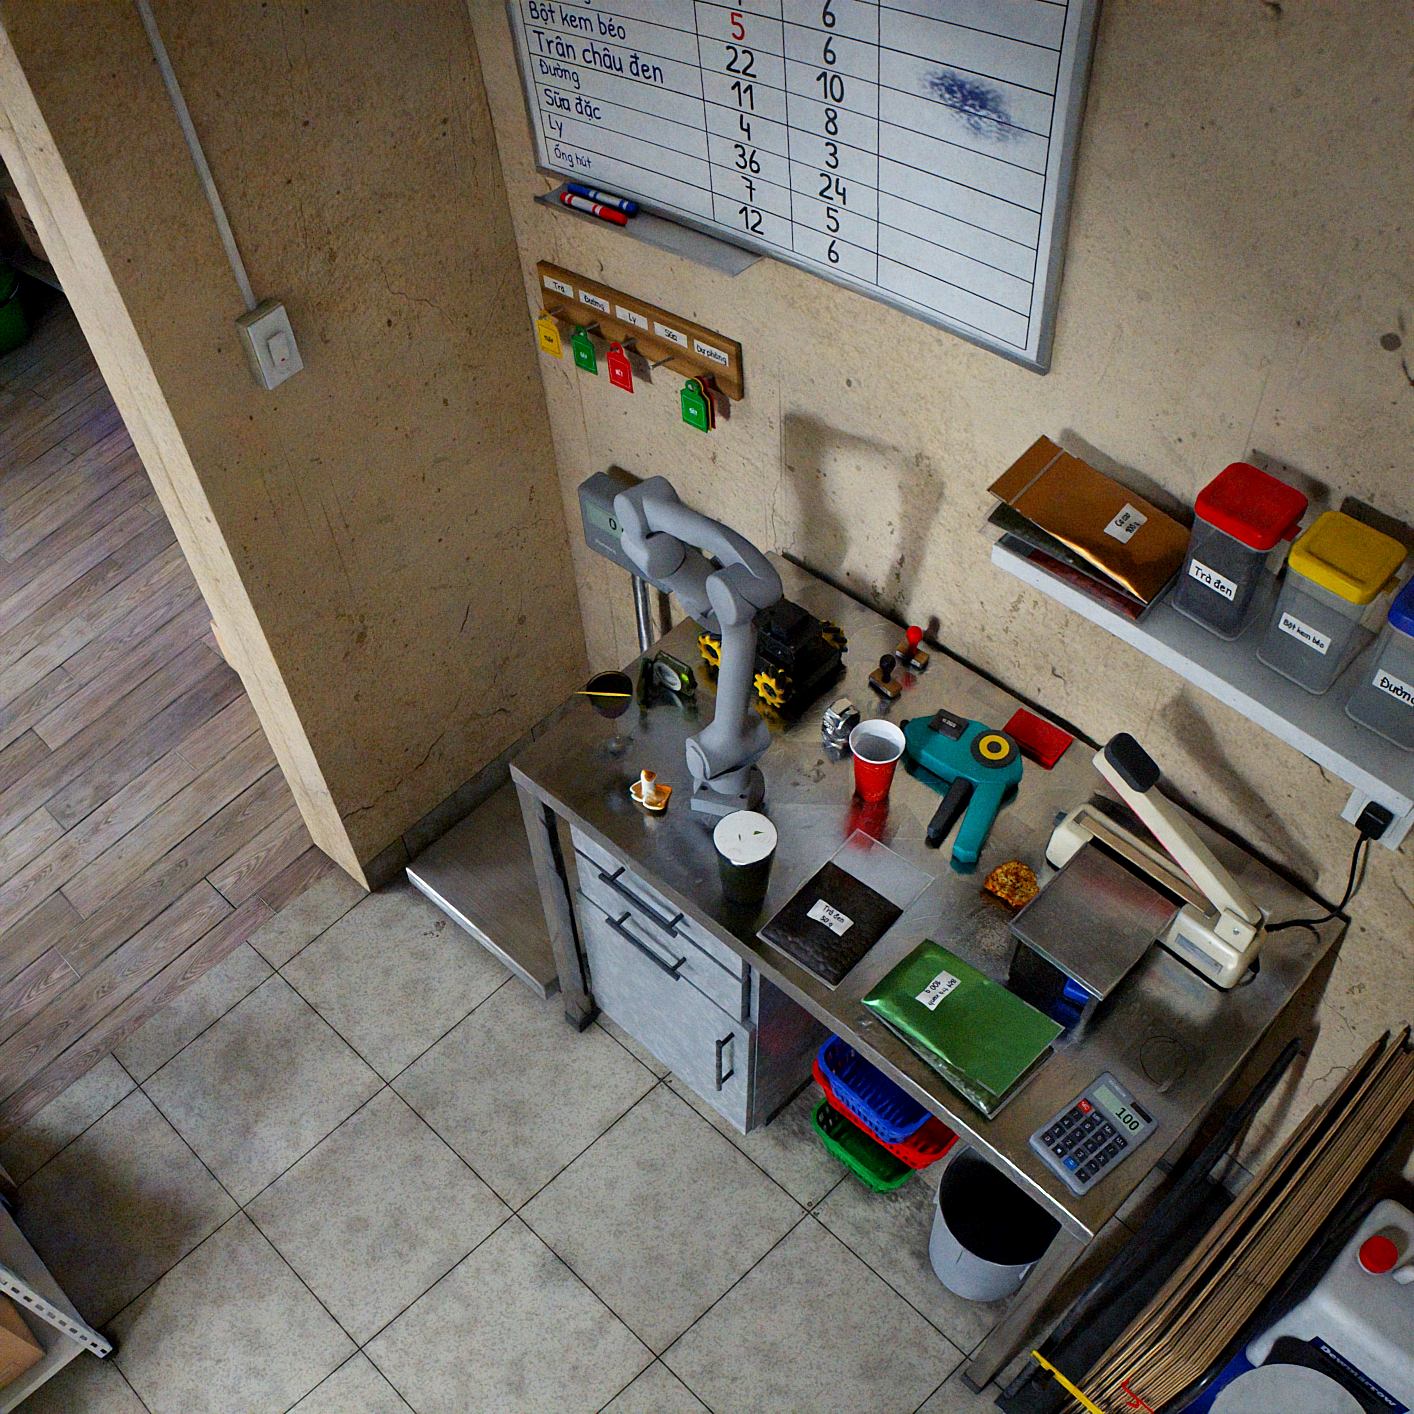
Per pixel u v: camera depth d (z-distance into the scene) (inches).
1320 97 39.88
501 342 90.82
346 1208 108.34
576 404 94.39
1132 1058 63.76
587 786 81.05
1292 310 45.71
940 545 73.85
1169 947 65.52
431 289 84.21
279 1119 113.92
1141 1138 61.04
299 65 68.13
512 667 115.05
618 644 114.77
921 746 74.47
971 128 51.61
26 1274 107.11
